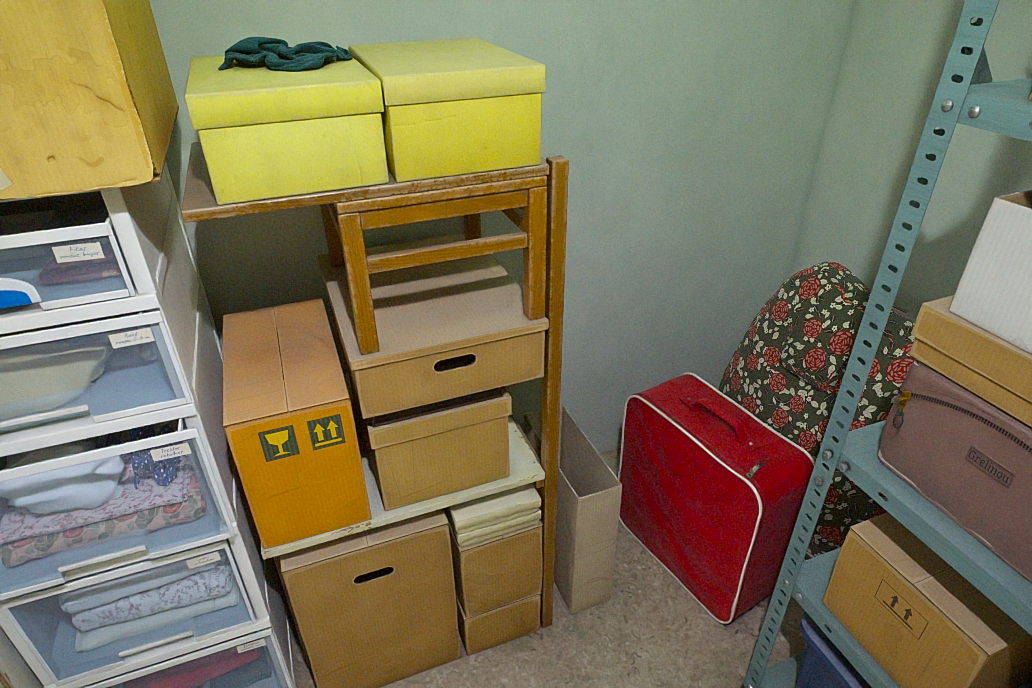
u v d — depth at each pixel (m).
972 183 1.547
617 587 1.813
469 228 1.449
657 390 1.754
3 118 0.728
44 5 0.694
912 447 1.011
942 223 1.637
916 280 1.738
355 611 1.400
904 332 1.525
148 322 0.953
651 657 1.637
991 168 1.499
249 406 1.108
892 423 1.037
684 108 1.711
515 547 1.489
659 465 1.723
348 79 0.888
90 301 0.910
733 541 1.558
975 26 0.767
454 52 1.062
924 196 0.871
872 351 1.003
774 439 1.583
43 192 0.778
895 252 0.930
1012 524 0.886
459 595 1.569
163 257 1.057
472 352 1.160
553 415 1.324
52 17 0.702
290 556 1.299
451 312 1.211
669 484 1.702
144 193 1.036
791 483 1.491
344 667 1.485
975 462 0.919
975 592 1.033
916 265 1.729
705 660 1.629
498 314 1.203
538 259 1.120
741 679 1.587
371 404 1.136
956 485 0.954
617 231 1.831
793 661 1.567
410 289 1.291
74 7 0.702
